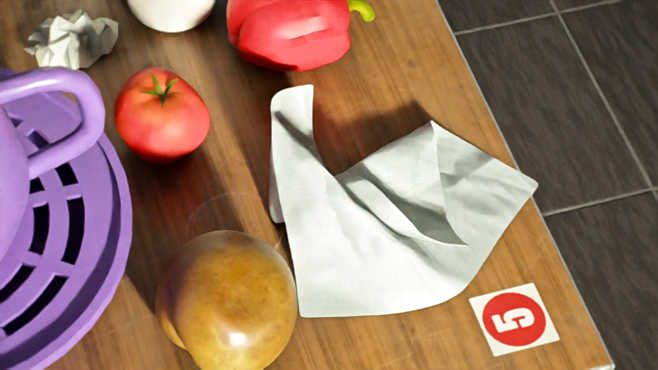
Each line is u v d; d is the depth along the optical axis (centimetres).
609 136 219.7
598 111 222.1
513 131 219.3
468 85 124.8
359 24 127.7
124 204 106.6
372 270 112.6
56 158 103.8
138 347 110.3
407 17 128.4
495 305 113.7
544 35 229.3
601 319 203.3
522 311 113.6
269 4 119.7
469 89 124.6
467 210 118.0
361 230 111.8
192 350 105.5
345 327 112.1
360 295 112.8
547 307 114.0
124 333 110.8
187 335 105.0
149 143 115.3
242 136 120.9
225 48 125.5
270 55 120.8
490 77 224.4
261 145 120.5
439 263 114.8
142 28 126.2
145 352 110.1
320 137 121.2
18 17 126.1
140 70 117.1
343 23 121.0
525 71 225.3
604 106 222.6
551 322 113.2
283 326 106.0
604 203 213.4
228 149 120.1
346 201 111.6
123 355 109.9
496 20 230.3
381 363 110.7
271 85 123.7
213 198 117.6
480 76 224.4
